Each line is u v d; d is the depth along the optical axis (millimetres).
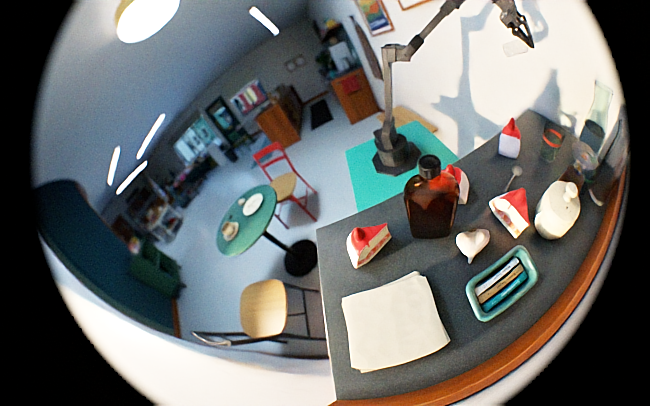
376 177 648
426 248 283
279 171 2935
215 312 1109
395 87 1735
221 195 3471
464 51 567
